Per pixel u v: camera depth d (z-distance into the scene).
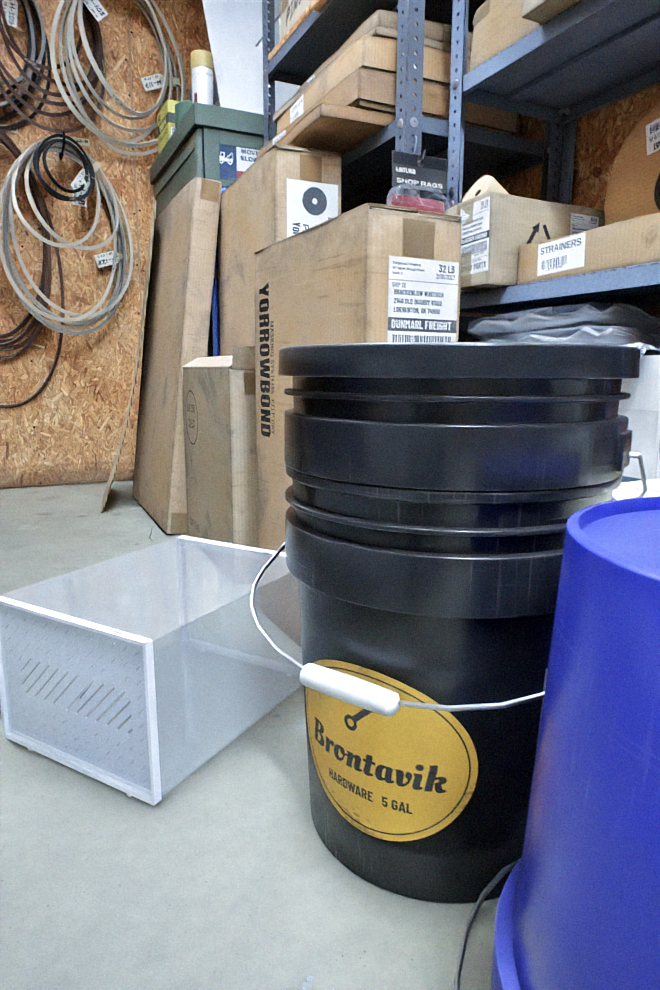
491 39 1.109
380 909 0.535
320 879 0.567
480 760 0.507
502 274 1.105
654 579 0.266
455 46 1.182
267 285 1.033
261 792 0.685
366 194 1.709
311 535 0.521
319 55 1.710
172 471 1.702
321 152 1.313
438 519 0.462
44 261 2.273
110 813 0.650
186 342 1.659
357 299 0.792
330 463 0.491
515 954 0.384
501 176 1.481
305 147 1.383
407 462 0.454
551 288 1.027
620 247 0.914
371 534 0.485
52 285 2.347
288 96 2.012
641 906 0.276
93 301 2.417
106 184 2.366
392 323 0.795
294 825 0.635
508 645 0.485
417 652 0.490
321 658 0.555
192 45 2.409
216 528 1.437
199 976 0.474
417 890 0.542
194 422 1.553
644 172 1.060
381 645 0.502
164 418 1.799
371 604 0.486
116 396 2.513
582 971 0.307
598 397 0.460
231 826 0.633
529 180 1.450
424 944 0.502
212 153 1.855
